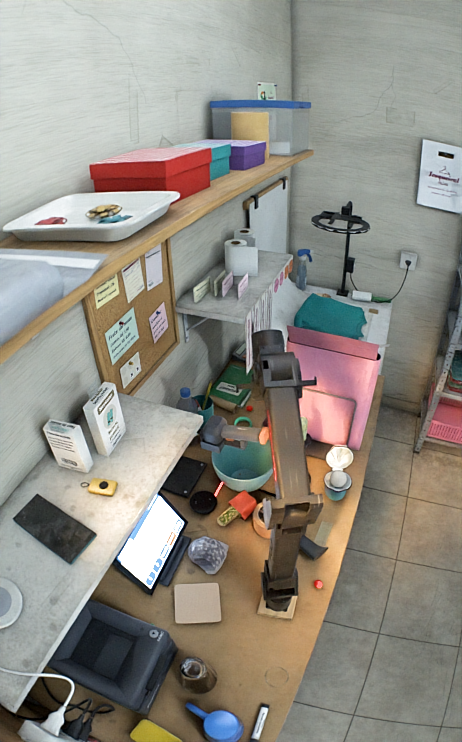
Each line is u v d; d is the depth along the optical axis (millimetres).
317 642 1525
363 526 1980
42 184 633
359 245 2128
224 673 810
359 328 1963
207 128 1112
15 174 568
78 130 662
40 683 748
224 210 1382
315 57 1571
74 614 561
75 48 555
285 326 1990
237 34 1075
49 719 442
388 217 1969
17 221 561
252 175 835
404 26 1292
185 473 1279
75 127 652
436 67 1373
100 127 714
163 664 714
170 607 949
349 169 1894
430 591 1655
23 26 427
